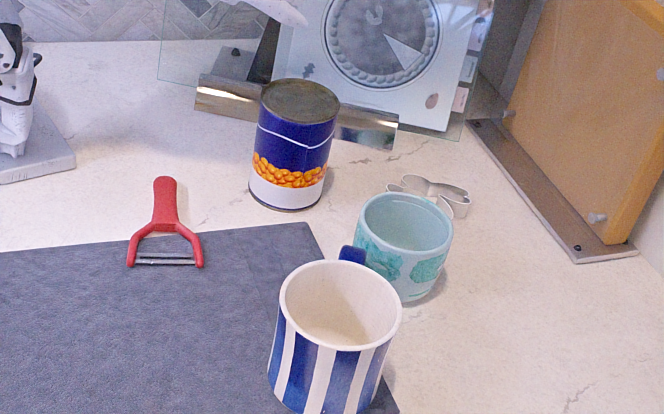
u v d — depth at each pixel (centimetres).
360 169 89.5
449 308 75.2
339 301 66.2
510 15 105.1
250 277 73.2
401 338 71.3
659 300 81.4
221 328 68.0
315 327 68.1
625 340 76.1
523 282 79.8
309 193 81.0
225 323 68.5
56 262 70.4
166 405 61.2
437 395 67.1
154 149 85.8
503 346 72.7
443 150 95.4
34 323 65.0
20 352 62.6
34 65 78.4
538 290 79.3
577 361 72.9
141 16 100.1
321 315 67.3
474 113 103.1
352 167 89.6
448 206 84.0
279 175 78.8
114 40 101.0
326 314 67.2
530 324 75.5
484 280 79.1
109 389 61.5
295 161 77.6
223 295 70.9
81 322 65.9
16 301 66.4
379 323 64.6
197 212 79.3
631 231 88.3
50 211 75.8
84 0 96.4
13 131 75.8
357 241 72.6
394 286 71.9
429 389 67.4
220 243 75.9
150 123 89.2
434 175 91.1
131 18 99.9
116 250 72.8
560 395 69.4
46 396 60.0
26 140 80.6
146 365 63.7
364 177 88.5
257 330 68.5
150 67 98.0
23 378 60.9
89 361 63.1
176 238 75.4
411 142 95.5
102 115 88.8
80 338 64.6
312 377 59.6
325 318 67.5
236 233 77.4
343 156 90.9
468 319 74.5
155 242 74.5
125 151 84.7
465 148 96.5
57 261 70.6
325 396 60.6
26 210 75.3
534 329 75.1
